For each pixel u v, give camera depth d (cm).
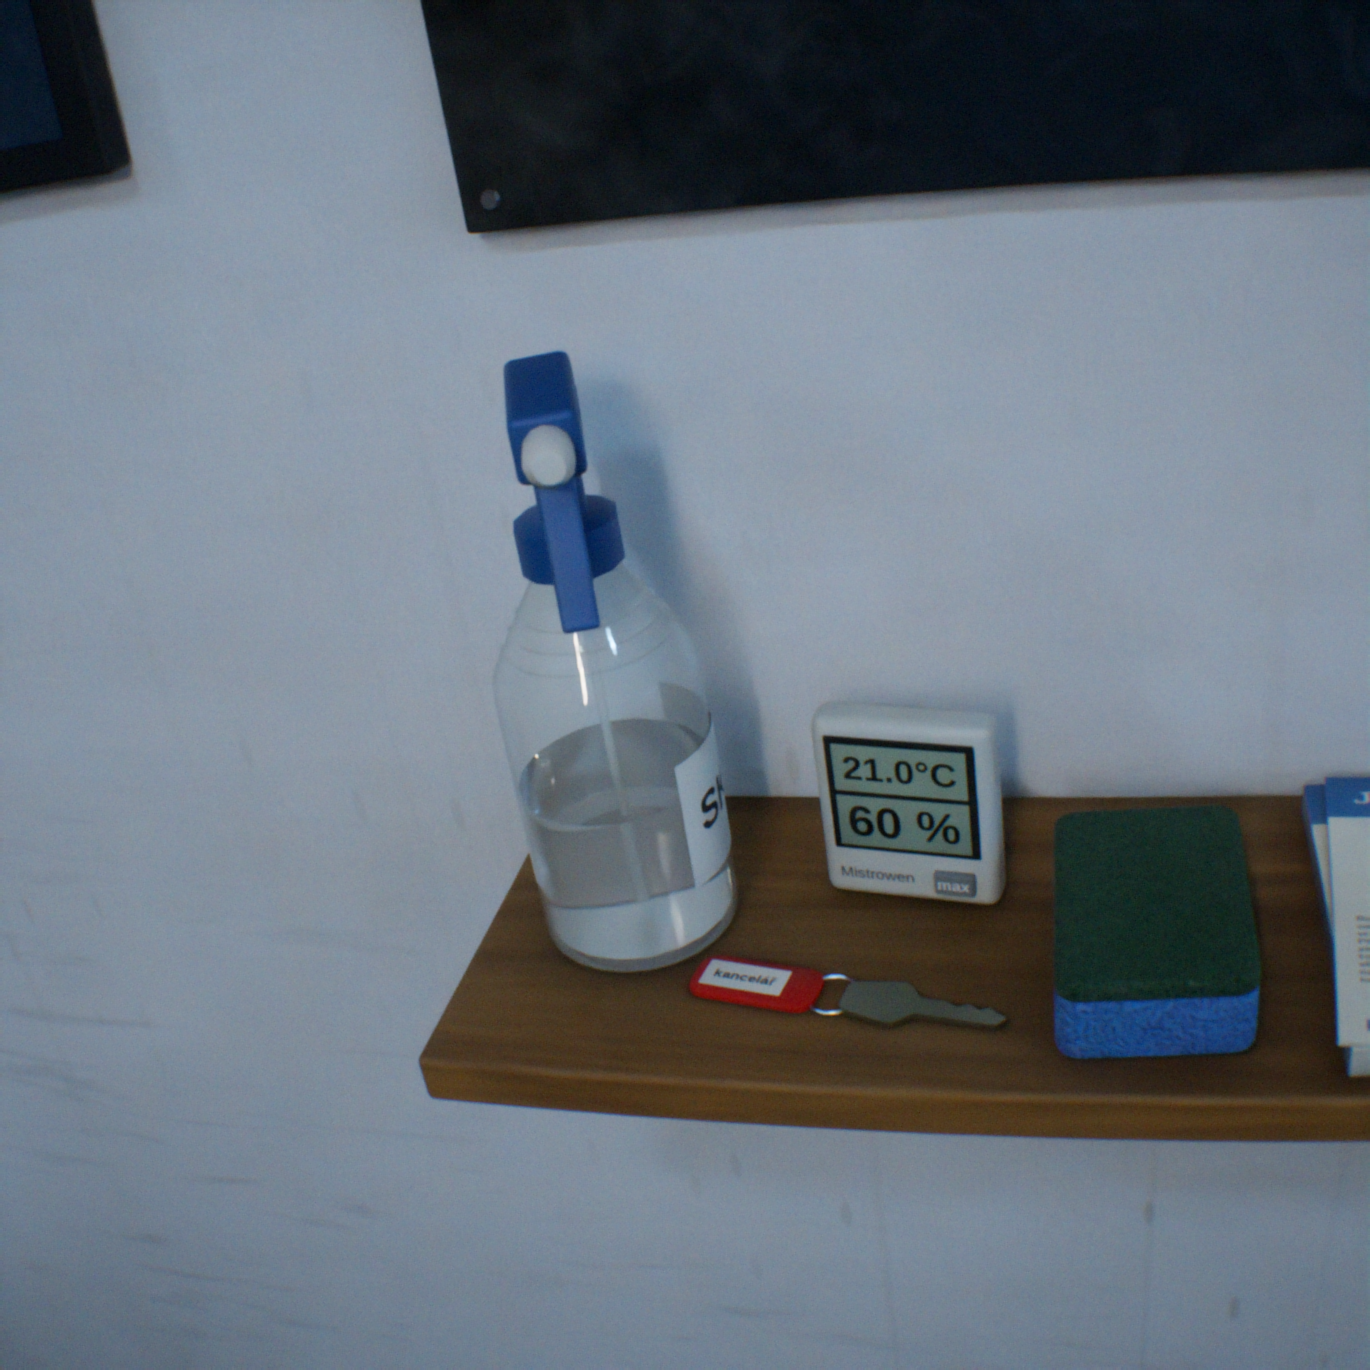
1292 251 52.5
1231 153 50.4
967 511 60.4
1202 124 50.3
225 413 67.6
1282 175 51.5
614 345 61.4
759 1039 55.3
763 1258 82.4
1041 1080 51.0
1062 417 57.7
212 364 66.7
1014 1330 80.1
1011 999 54.6
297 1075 85.7
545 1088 56.2
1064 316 56.0
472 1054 57.2
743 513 63.1
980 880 58.6
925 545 61.5
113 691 76.6
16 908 86.2
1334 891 53.7
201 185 63.1
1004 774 65.1
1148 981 49.4
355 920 79.0
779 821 66.5
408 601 69.4
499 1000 59.6
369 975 80.5
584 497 54.8
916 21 51.5
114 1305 103.1
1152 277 54.4
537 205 58.2
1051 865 60.6
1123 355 56.0
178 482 70.0
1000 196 54.7
